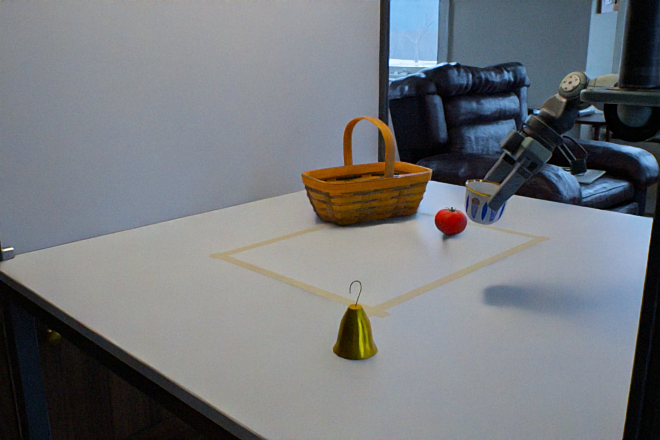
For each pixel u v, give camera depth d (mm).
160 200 1250
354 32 1558
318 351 724
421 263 1013
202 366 691
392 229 1200
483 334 763
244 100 1354
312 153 1529
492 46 4159
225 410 607
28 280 948
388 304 853
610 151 3052
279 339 754
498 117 3249
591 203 2696
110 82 1132
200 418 657
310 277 955
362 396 630
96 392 1526
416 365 691
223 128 1328
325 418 593
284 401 622
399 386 648
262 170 1426
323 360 703
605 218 1267
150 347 735
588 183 2815
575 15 3755
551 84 3939
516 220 1256
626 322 793
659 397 312
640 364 315
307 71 1470
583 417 591
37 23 1024
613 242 1113
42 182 1076
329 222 1246
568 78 837
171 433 1707
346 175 1340
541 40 3927
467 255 1050
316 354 717
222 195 1358
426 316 815
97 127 1129
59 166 1093
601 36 3861
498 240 1129
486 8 4134
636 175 2964
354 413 601
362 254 1058
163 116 1221
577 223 1233
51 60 1050
